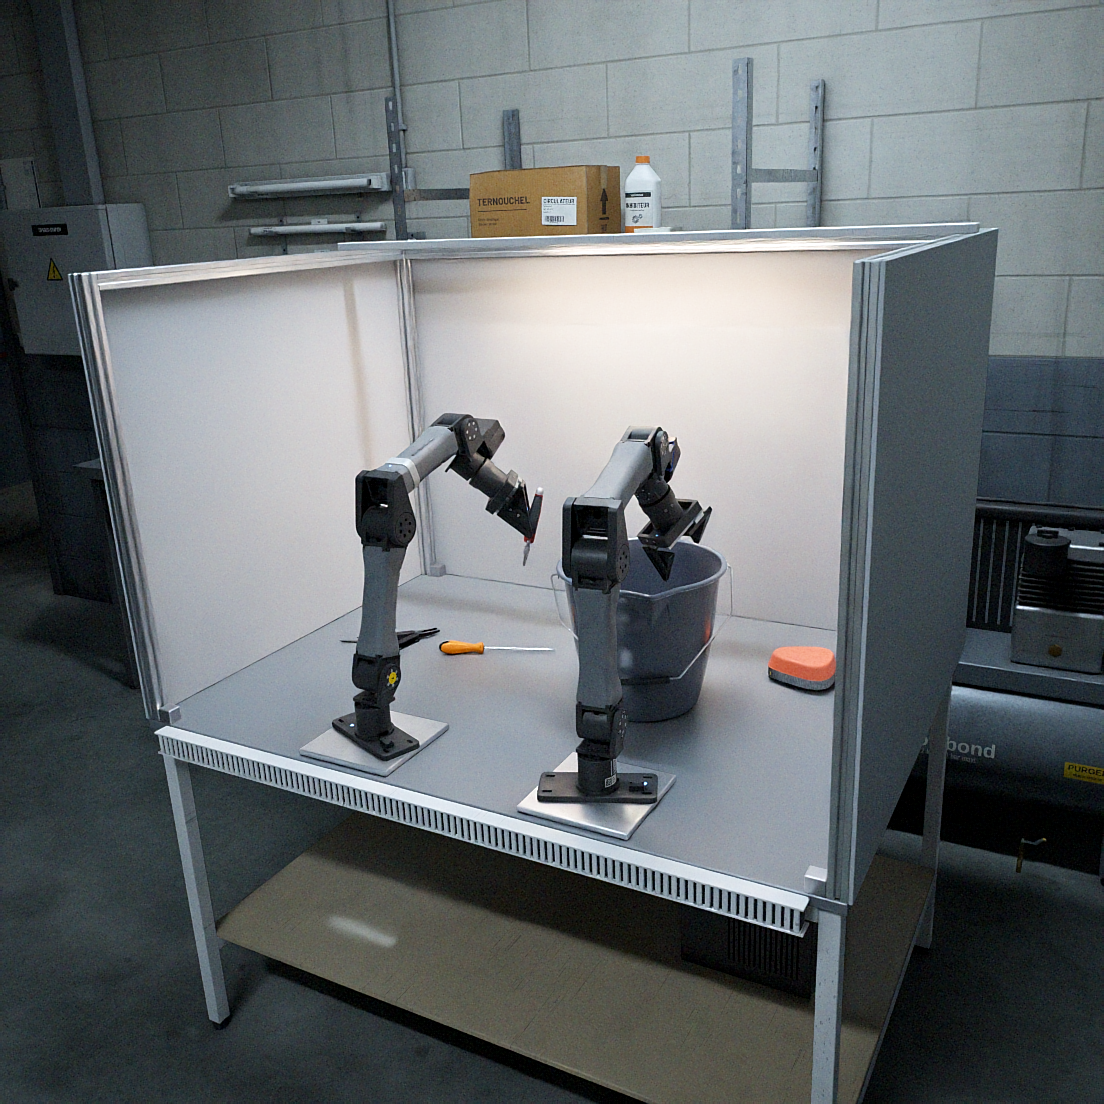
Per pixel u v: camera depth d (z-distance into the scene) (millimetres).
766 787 1692
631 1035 1871
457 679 2134
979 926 2450
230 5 3565
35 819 3077
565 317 2380
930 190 2714
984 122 2612
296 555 2338
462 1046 2168
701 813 1628
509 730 1915
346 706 2039
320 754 1838
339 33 3398
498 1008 1949
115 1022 2277
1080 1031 2133
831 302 2091
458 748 1859
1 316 4575
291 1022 2254
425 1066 2121
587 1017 1917
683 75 2924
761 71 2824
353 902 2269
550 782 1694
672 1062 1808
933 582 1703
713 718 1925
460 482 2653
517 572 2649
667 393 2315
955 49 2596
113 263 3916
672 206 3045
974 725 2585
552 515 2550
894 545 1374
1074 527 2612
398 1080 2090
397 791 1736
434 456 1895
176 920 2601
